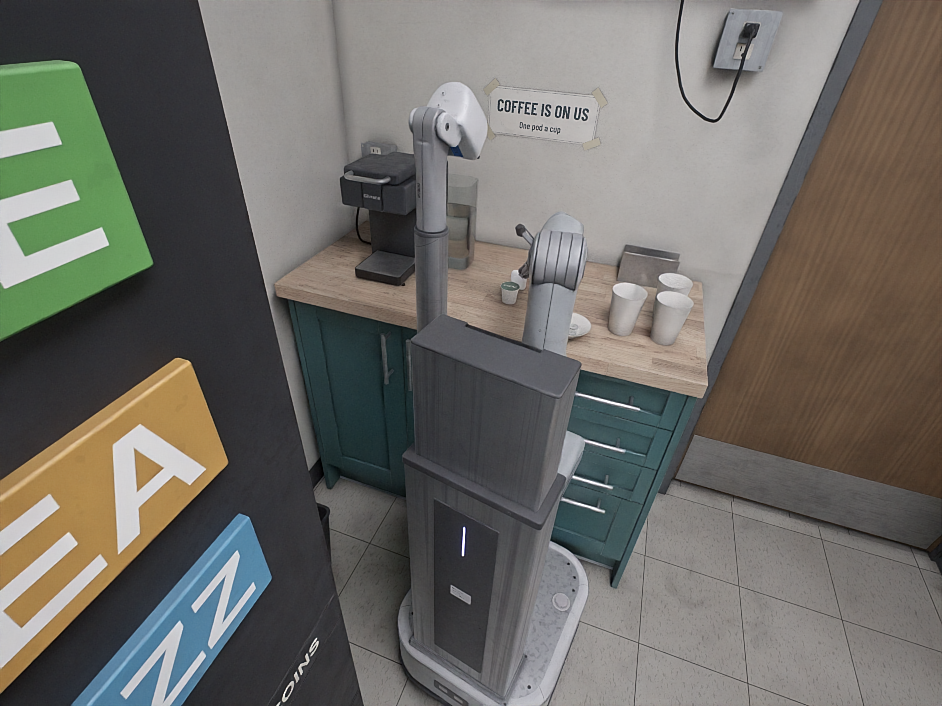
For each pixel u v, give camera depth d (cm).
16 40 9.1
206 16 100.1
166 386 13.6
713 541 176.6
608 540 148.8
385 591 157.1
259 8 112.1
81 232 10.5
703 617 154.6
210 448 15.8
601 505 141.3
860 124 116.7
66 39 9.9
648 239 140.9
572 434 110.9
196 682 17.9
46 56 9.6
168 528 15.5
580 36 119.6
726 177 125.6
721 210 130.2
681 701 135.8
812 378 154.8
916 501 166.0
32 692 12.5
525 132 136.0
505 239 156.1
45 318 10.3
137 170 11.9
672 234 137.9
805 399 159.5
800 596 161.4
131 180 11.8
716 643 148.4
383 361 132.8
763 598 160.3
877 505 171.9
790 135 116.3
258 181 124.3
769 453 175.4
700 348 114.7
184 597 16.2
